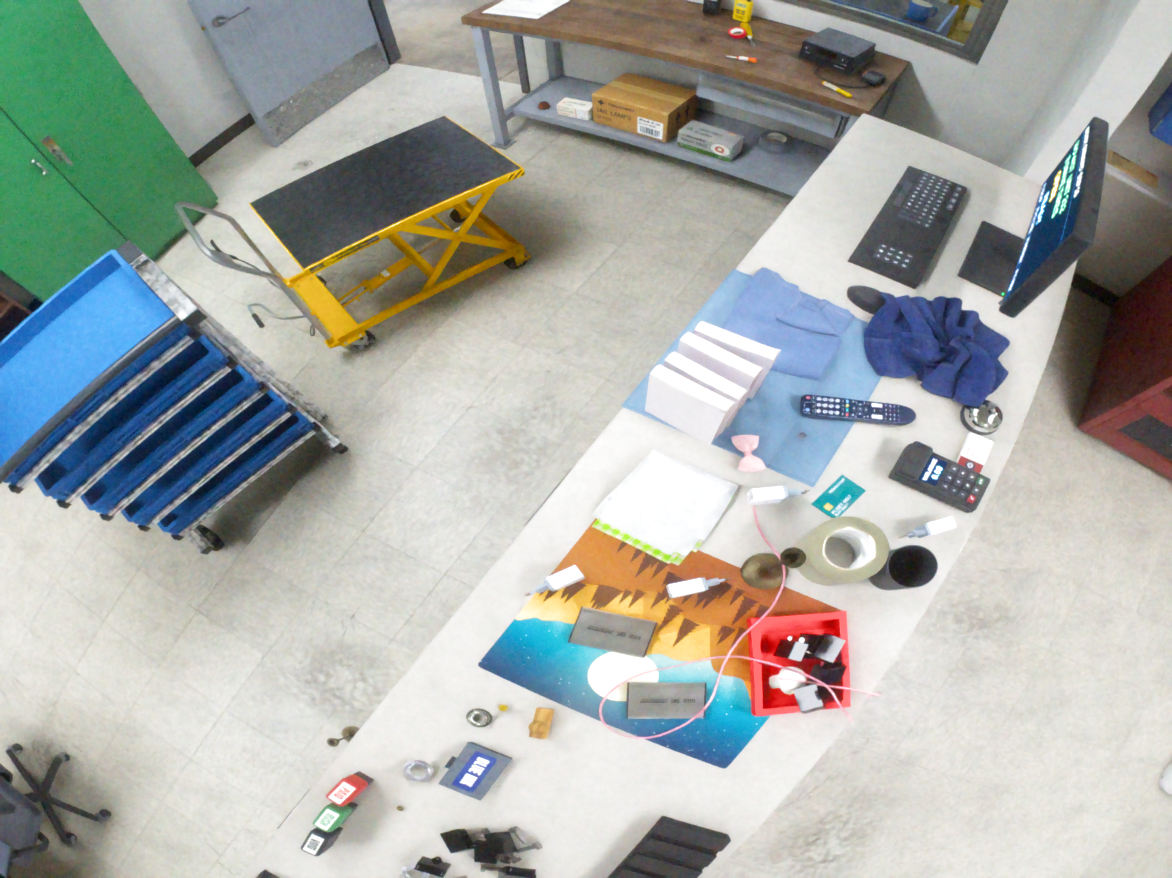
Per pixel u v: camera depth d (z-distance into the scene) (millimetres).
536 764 1020
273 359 2447
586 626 1097
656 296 2506
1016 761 1831
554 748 1031
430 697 1066
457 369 2410
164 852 1711
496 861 925
